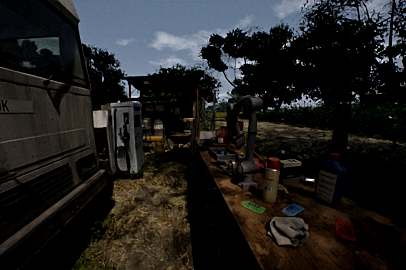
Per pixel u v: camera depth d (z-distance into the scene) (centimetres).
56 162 101.5
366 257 34.9
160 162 397.4
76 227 121.7
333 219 51.3
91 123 152.4
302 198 67.7
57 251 113.0
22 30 132.6
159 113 816.7
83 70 144.0
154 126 709.3
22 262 64.6
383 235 41.2
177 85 742.3
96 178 148.5
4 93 65.6
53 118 99.6
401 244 37.0
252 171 82.2
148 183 274.0
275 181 64.0
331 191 58.2
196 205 179.9
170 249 132.0
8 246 59.8
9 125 68.4
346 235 43.0
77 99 127.8
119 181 277.2
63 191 106.6
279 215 56.9
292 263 36.1
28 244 69.1
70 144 117.7
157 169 346.6
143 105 799.8
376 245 38.0
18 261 62.8
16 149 71.6
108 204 200.8
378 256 34.6
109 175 276.2
